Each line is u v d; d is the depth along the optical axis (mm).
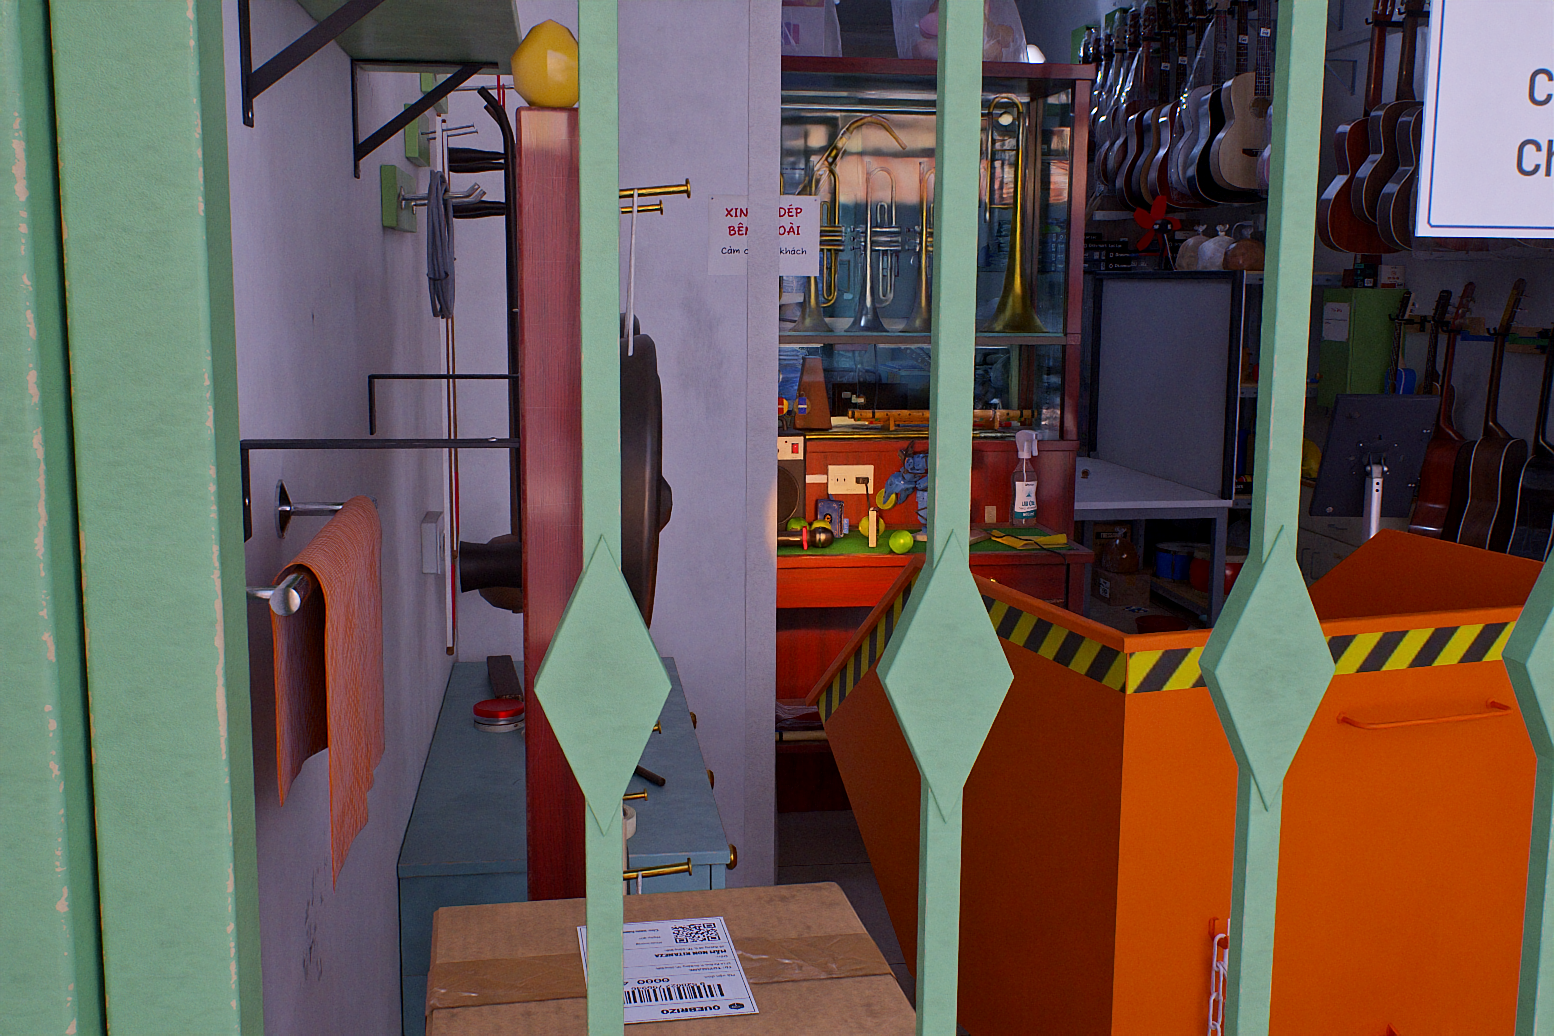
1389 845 2075
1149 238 7221
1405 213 5280
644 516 1093
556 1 2849
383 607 1804
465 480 2951
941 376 508
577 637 502
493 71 1660
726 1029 702
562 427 1015
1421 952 2120
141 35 447
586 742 507
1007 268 4433
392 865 1867
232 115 1003
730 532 3035
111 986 485
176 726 476
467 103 2853
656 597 3034
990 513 4333
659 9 2876
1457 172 520
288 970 1170
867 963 769
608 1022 524
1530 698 557
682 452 3000
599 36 478
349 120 1559
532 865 1055
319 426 1347
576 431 1017
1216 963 1985
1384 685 2035
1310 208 517
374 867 1694
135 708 474
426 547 2284
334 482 1431
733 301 2972
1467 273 5713
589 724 506
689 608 3046
